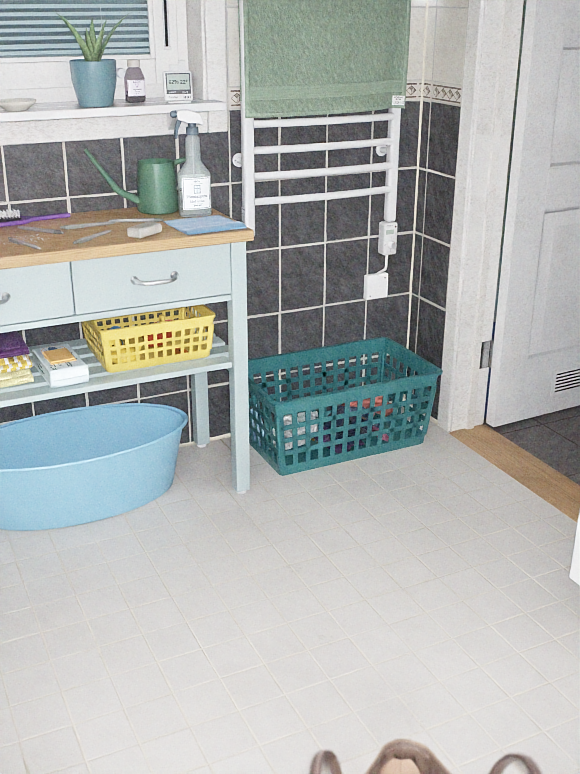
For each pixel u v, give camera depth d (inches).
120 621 78.26
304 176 98.97
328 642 75.80
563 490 99.01
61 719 67.51
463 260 104.09
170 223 87.88
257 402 102.62
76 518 91.88
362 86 97.57
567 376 115.88
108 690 70.39
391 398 120.67
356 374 115.48
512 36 95.74
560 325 112.39
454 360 108.97
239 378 92.71
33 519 90.60
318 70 94.57
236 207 100.97
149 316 101.14
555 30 95.81
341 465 104.66
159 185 91.25
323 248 107.78
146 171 90.83
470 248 103.51
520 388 112.75
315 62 94.08
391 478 101.83
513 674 72.22
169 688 70.66
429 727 66.92
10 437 96.94
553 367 114.23
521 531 91.74
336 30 93.75
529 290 107.51
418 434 110.60
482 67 95.51
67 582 83.46
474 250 103.87
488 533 91.38
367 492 98.94
